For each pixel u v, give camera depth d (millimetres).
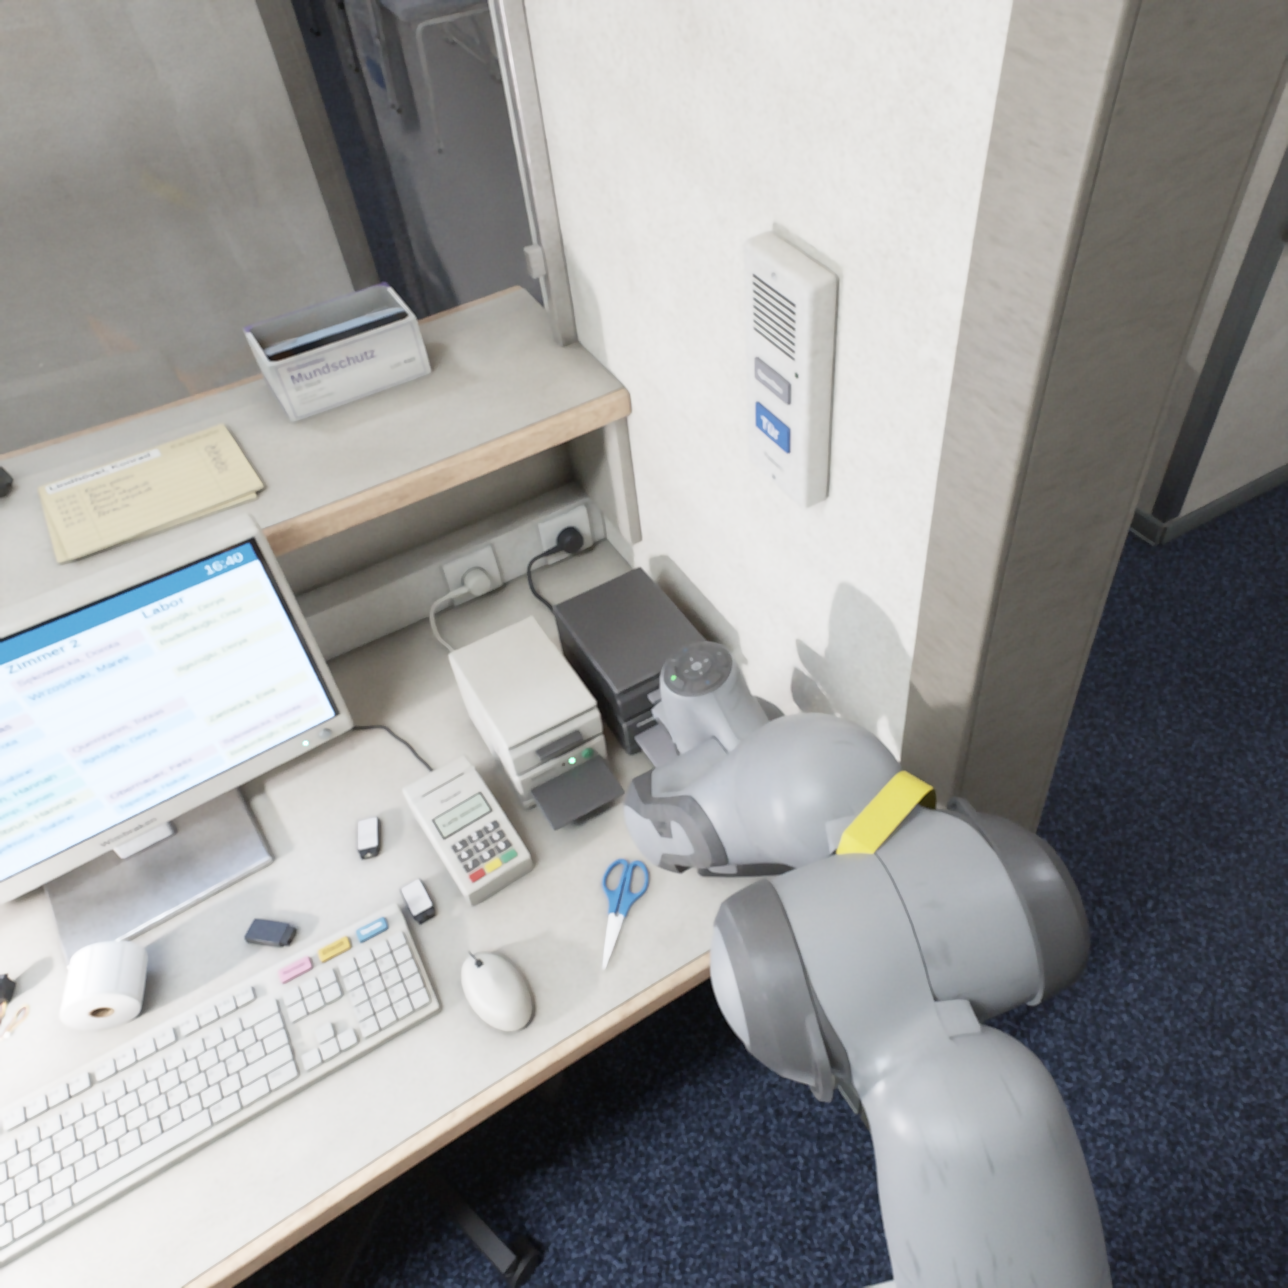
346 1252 1662
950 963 600
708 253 1054
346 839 1385
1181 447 2486
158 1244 1096
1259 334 2309
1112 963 1968
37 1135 1154
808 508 1088
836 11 766
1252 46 632
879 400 901
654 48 993
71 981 1216
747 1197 1758
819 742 686
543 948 1258
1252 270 2182
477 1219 1674
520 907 1296
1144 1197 1727
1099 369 745
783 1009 595
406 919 1300
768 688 1392
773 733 741
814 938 604
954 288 767
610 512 1601
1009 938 606
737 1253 1710
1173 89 620
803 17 798
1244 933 1992
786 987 595
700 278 1089
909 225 782
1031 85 632
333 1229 1787
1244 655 2415
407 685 1556
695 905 1278
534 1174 1807
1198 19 599
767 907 619
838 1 761
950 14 680
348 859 1364
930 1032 591
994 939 605
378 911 1286
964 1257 556
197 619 1185
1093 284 686
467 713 1510
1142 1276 1663
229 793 1435
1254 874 2066
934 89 713
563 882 1314
